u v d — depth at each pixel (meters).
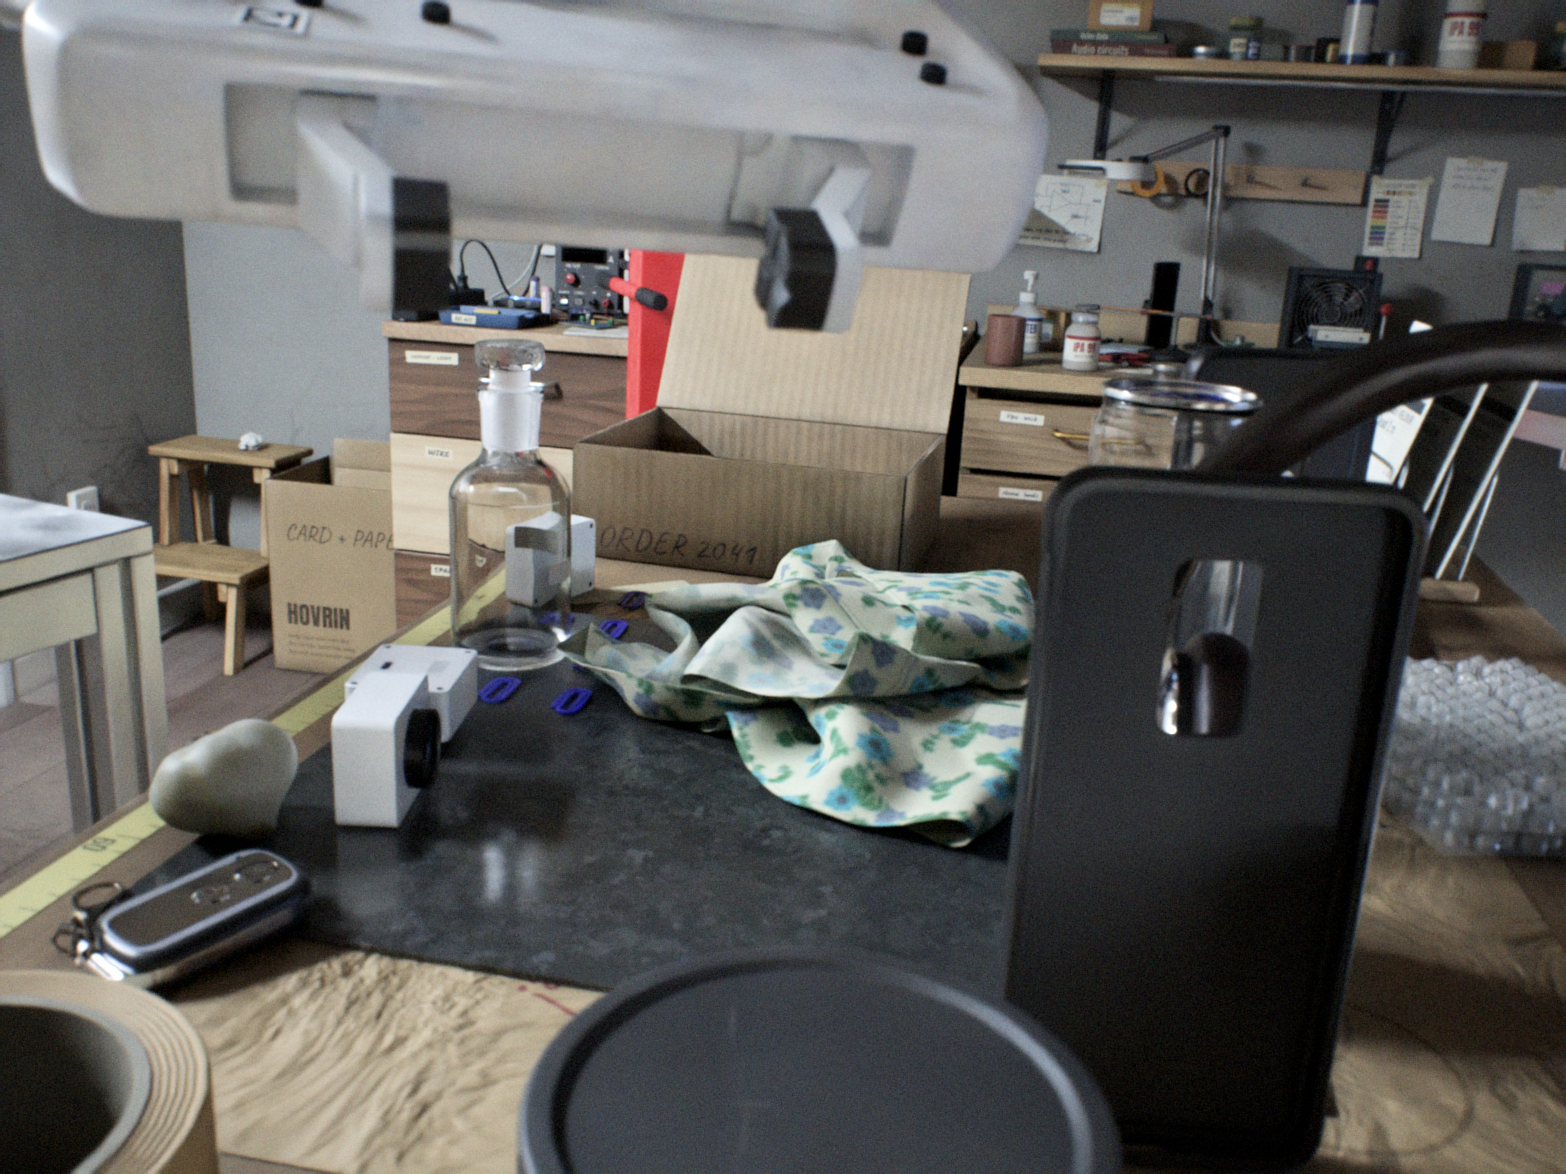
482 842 0.475
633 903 0.441
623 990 0.248
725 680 0.553
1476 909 0.470
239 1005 0.382
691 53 0.287
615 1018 0.242
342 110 0.252
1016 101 0.298
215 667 3.020
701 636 0.665
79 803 0.804
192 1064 0.281
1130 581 0.308
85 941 0.394
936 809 0.489
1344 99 2.595
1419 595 0.835
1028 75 2.698
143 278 3.045
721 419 0.944
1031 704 0.308
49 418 2.809
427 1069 0.359
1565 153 2.543
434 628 0.694
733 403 0.942
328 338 3.158
